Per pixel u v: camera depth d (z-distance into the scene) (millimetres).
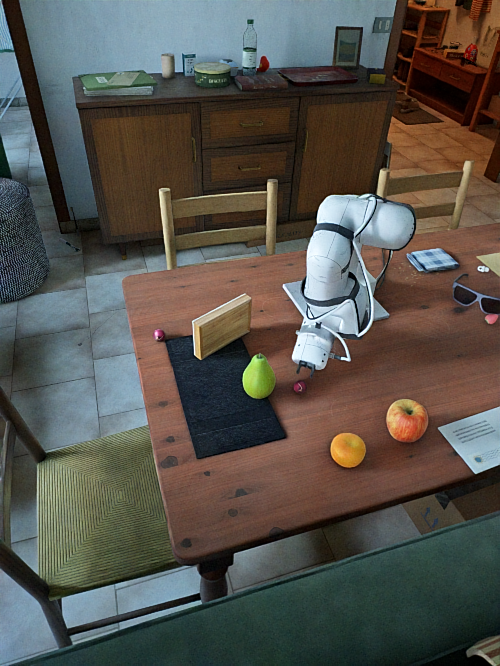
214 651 615
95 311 2366
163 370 1048
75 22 2267
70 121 2531
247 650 617
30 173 3535
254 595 678
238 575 1450
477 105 4404
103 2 2250
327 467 878
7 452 1031
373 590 677
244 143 2420
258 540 778
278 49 2610
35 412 1887
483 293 1302
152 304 1220
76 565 1018
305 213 2799
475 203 3398
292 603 662
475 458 901
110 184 2349
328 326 1018
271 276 1331
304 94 2346
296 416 964
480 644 589
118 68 2441
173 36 2423
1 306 2371
